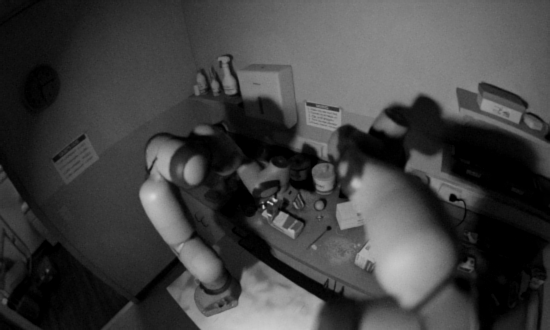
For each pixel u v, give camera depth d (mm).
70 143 956
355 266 894
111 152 1224
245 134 1694
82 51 838
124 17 965
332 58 949
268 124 1334
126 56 1097
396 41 727
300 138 1342
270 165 840
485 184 606
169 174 464
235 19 1105
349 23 796
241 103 1296
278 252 1106
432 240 162
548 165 475
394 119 462
